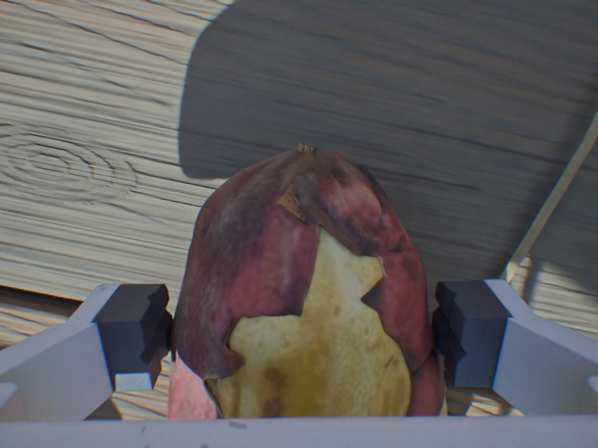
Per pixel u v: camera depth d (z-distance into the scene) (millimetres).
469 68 126
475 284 92
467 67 126
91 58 126
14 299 139
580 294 134
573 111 127
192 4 124
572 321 135
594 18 124
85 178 130
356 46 125
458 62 126
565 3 124
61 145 129
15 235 132
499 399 139
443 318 97
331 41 125
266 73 126
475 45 125
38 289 135
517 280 134
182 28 125
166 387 138
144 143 129
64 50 126
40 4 124
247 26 125
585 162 129
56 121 128
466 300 87
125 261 133
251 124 128
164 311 100
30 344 73
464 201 131
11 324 136
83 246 133
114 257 133
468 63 126
